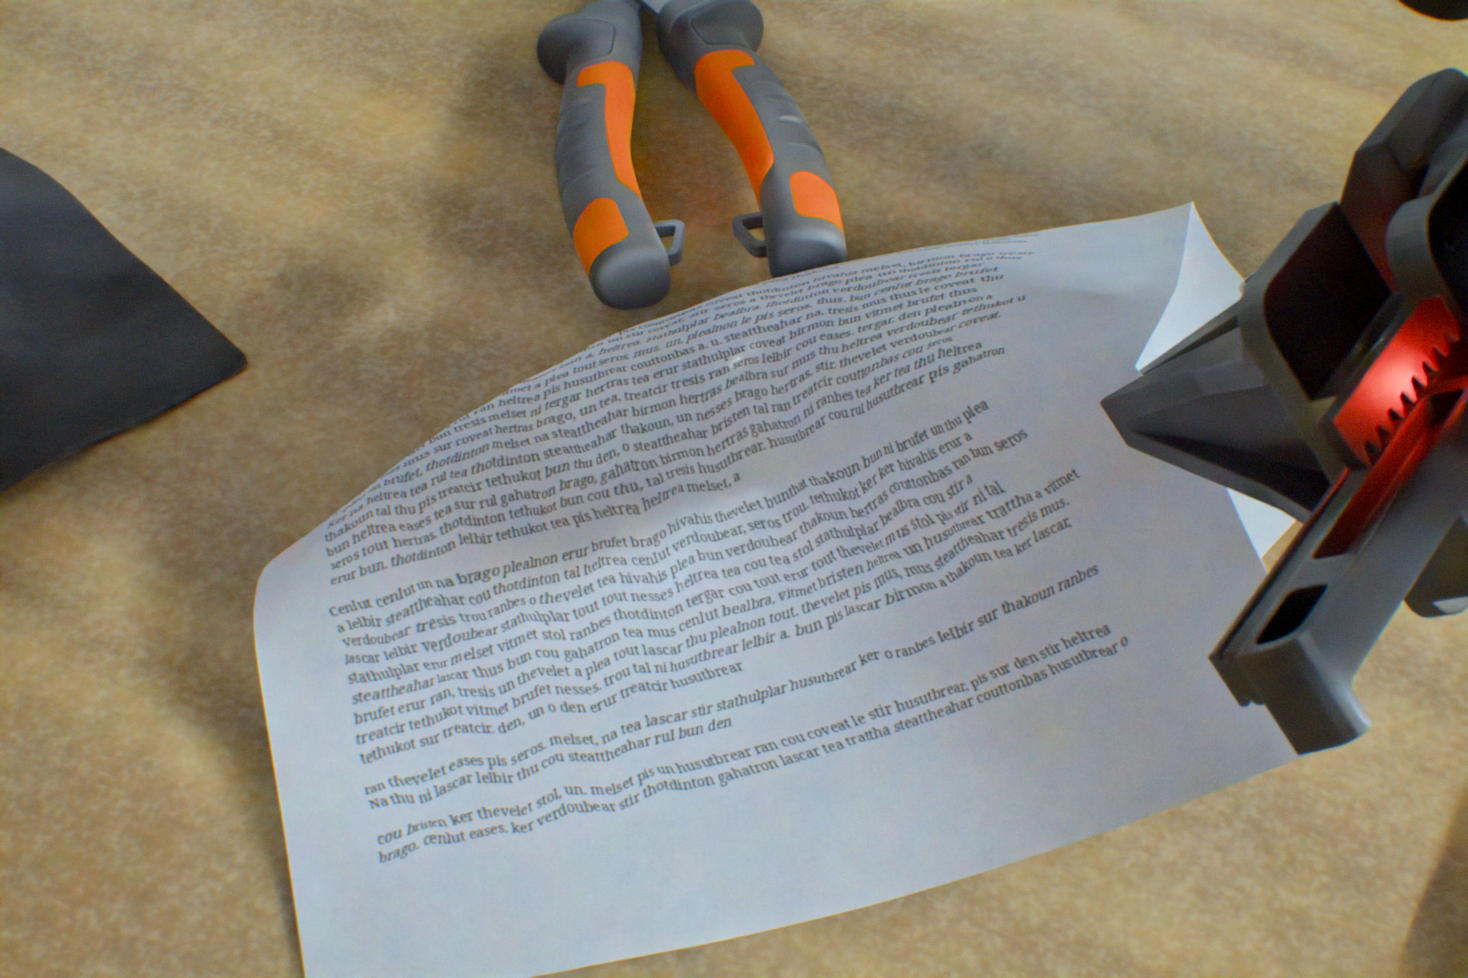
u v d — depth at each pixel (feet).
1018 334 1.370
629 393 1.504
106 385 1.706
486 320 1.776
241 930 1.386
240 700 1.512
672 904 1.393
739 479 1.466
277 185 1.893
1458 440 0.979
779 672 1.443
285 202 1.878
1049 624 1.370
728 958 1.377
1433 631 1.561
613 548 1.477
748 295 1.533
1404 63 2.030
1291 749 1.252
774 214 1.727
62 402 1.684
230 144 1.932
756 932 1.382
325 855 1.410
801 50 2.031
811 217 1.716
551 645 1.465
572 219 1.750
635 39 1.942
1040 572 1.371
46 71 2.009
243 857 1.424
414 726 1.451
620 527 1.480
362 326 1.771
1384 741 1.494
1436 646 1.552
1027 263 1.455
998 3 2.086
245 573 1.591
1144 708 1.327
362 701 1.456
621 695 1.455
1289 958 1.377
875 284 1.486
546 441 1.500
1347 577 0.917
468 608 1.470
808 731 1.427
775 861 1.402
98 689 1.517
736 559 1.463
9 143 1.935
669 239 1.846
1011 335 1.373
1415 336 1.006
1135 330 1.307
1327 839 1.439
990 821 1.370
